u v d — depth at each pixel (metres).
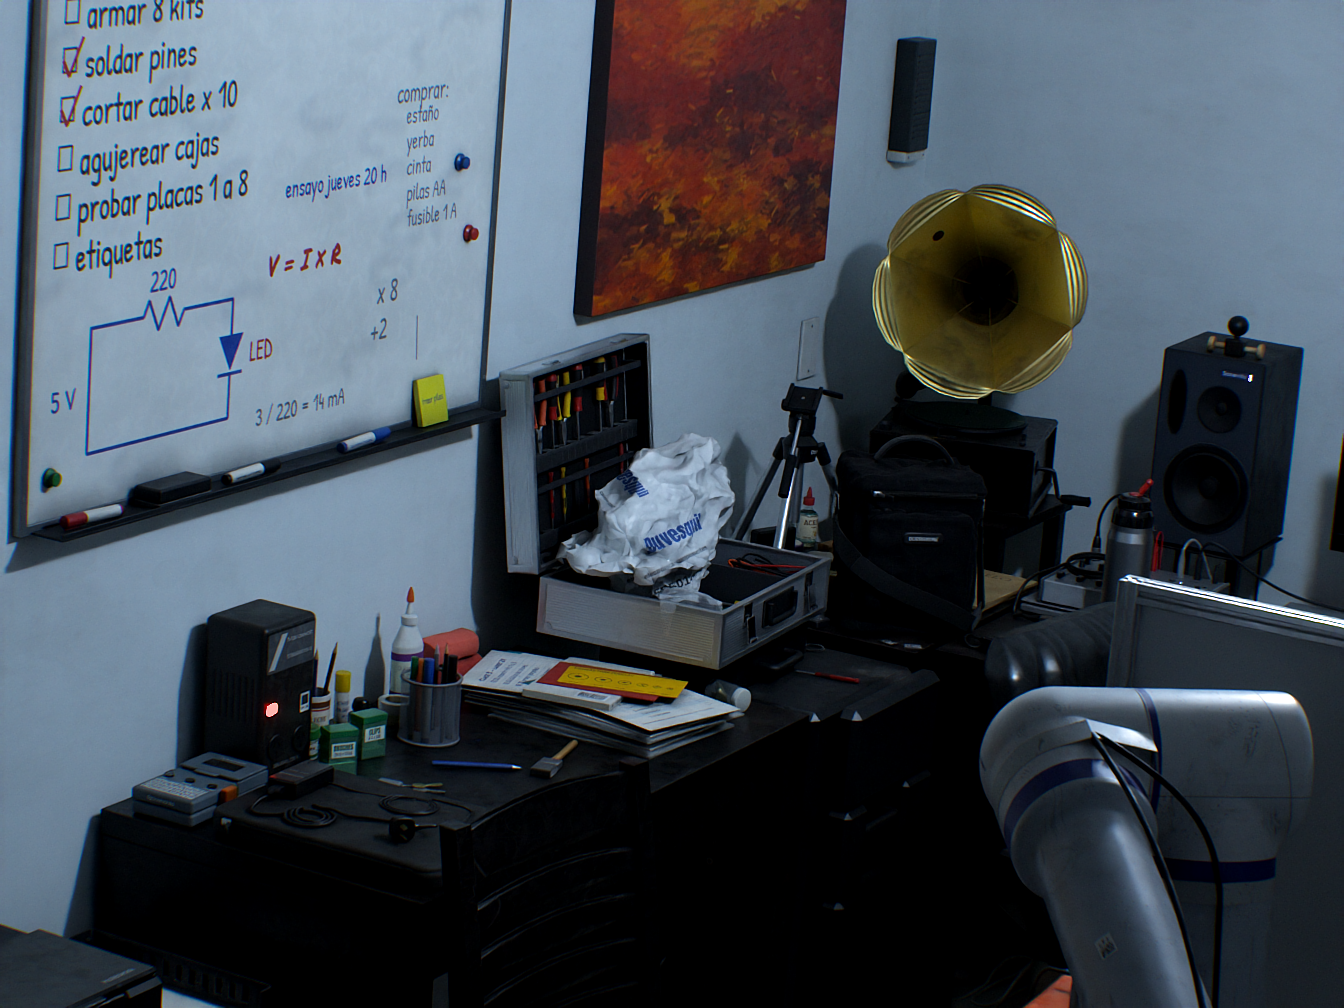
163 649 5.033
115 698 4.948
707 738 5.502
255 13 4.924
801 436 6.308
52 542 4.751
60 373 4.678
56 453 4.702
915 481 6.120
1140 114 6.849
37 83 4.510
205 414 5.000
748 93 6.264
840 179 6.762
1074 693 2.938
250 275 5.036
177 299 4.887
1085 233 6.953
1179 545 6.592
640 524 5.638
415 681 5.340
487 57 5.504
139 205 4.766
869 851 6.000
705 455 5.772
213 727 5.100
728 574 5.914
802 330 6.720
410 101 5.329
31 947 4.513
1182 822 2.927
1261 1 6.678
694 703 5.505
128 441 4.845
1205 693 2.966
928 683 5.975
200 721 5.151
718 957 5.877
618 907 4.786
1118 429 6.990
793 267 6.558
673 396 6.307
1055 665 5.430
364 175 5.254
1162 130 6.831
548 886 4.654
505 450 5.683
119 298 4.765
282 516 5.249
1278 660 3.128
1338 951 3.144
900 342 6.554
